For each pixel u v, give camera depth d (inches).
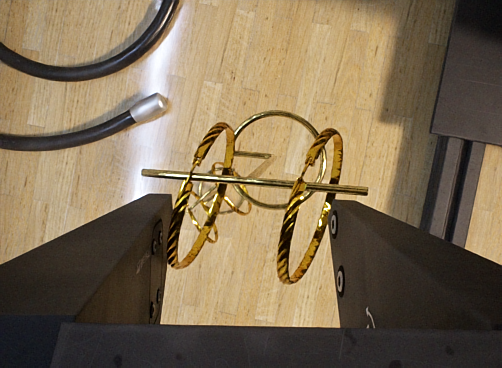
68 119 17.86
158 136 17.70
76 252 3.34
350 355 2.08
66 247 3.46
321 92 17.35
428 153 17.21
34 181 17.99
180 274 17.79
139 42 17.14
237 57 17.48
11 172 18.03
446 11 17.05
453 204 16.24
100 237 3.76
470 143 16.01
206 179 5.14
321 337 2.12
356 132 17.32
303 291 17.57
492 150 17.09
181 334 2.09
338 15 17.25
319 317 17.57
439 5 17.06
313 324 17.58
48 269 2.96
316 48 17.32
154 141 17.71
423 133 17.20
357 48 17.25
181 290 17.81
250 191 17.58
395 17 17.15
